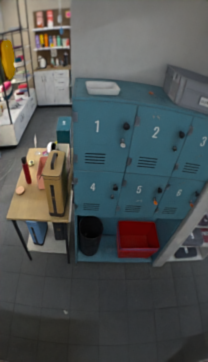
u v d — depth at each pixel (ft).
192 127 2.306
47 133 11.105
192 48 2.123
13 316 5.161
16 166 9.273
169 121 2.316
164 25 1.970
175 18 1.843
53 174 3.378
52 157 3.489
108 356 4.485
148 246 6.002
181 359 4.181
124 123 2.447
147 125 2.425
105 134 2.620
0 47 7.865
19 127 10.067
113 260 6.003
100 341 4.752
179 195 3.439
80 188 3.518
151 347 4.526
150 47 2.288
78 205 3.898
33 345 4.680
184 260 5.885
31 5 8.560
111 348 4.616
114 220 5.906
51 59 11.623
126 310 5.253
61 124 4.688
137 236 6.249
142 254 5.653
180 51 2.219
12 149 10.225
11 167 9.245
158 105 2.182
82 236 5.315
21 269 6.093
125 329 4.915
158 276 5.832
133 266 6.100
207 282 5.513
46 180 3.455
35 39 10.424
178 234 4.429
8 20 9.216
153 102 2.223
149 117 2.325
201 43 2.013
